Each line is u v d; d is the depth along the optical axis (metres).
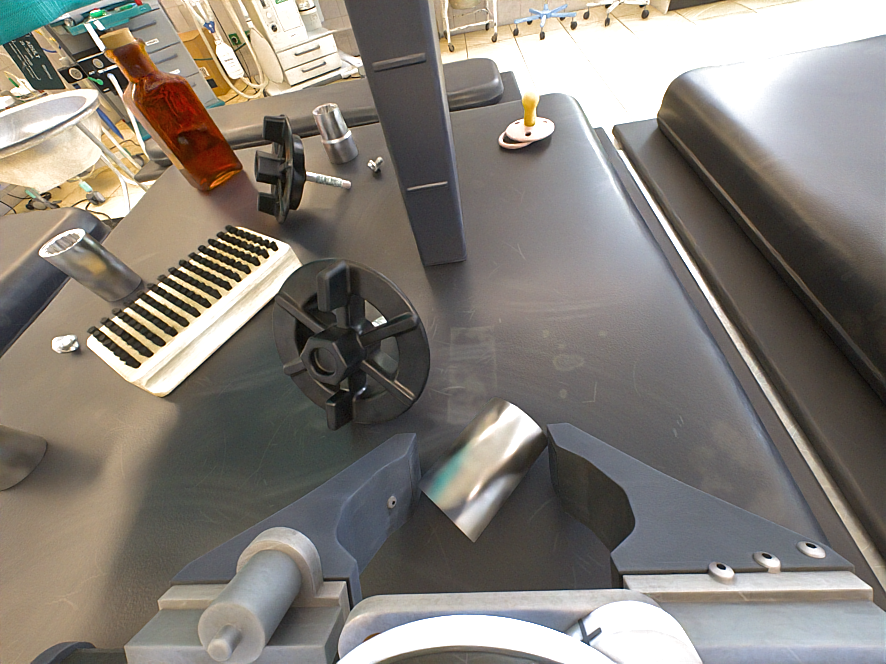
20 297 0.330
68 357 0.244
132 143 2.960
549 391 0.174
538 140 0.324
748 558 0.069
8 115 0.872
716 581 0.066
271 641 0.065
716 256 0.272
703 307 0.247
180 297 0.226
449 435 0.168
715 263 0.268
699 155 0.319
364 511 0.112
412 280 0.237
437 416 0.175
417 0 0.134
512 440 0.133
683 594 0.064
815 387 0.204
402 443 0.142
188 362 0.214
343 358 0.146
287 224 0.303
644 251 0.221
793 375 0.210
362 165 0.344
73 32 1.773
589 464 0.113
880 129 0.256
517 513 0.144
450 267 0.240
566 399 0.170
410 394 0.160
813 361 0.213
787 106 0.292
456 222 0.216
